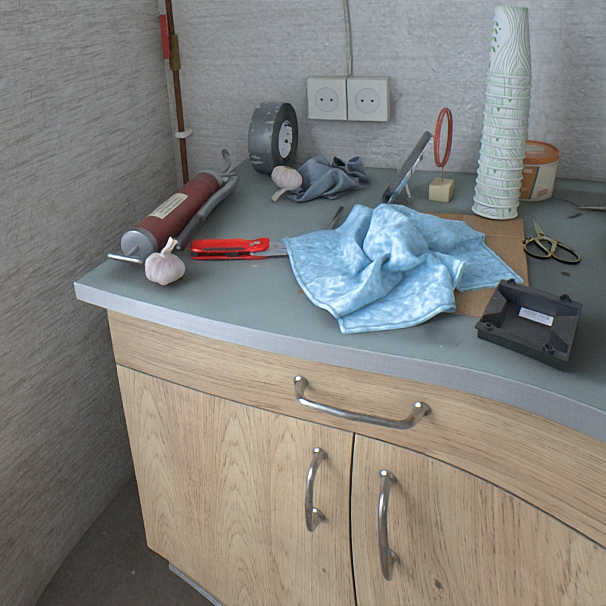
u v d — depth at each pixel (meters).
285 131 1.160
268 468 0.701
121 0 1.213
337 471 0.631
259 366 0.676
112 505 1.177
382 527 0.558
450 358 0.493
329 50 1.105
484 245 0.681
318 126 1.152
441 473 0.545
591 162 0.824
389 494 0.568
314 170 0.991
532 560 0.511
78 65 1.104
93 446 1.136
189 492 0.816
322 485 0.649
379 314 0.594
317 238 0.794
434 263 0.614
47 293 1.032
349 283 0.654
